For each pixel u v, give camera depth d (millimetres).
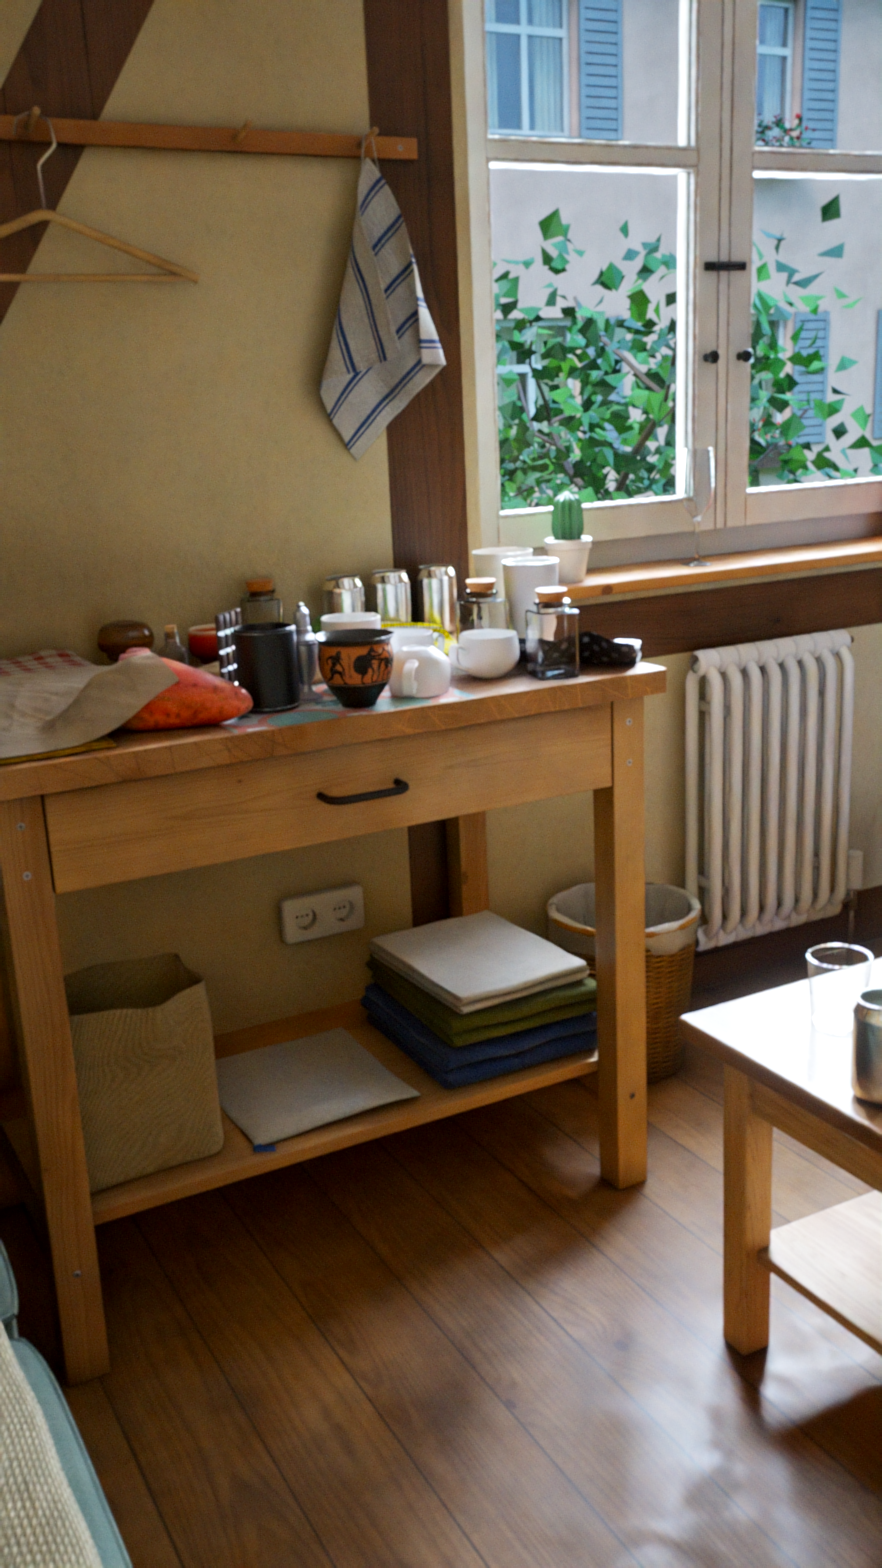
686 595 2651
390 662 1777
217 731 1702
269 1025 2341
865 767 2975
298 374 2199
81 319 2030
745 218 2644
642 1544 1513
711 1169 2221
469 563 2416
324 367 2177
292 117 2111
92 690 1685
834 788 2946
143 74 2000
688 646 2679
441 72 2203
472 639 1919
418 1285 1964
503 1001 2094
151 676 1681
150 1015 1817
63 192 1982
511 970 2144
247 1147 1957
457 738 1858
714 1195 2150
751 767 2663
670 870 2782
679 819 2764
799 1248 1761
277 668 1769
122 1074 1851
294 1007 2443
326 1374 1794
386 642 1769
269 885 2369
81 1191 1743
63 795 1623
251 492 2204
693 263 2615
